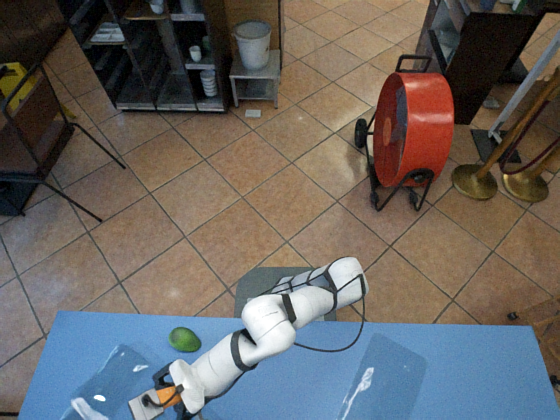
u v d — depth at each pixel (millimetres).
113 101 2437
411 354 931
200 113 2564
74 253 1914
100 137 2428
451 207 2087
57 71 2881
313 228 2005
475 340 951
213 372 552
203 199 2121
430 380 895
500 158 2296
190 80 2262
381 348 941
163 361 922
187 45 2168
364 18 3348
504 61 2025
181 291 1791
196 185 2183
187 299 1767
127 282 1818
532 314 1717
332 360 924
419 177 1644
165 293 1785
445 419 844
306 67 2886
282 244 1948
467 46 1956
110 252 1918
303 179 2209
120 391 880
